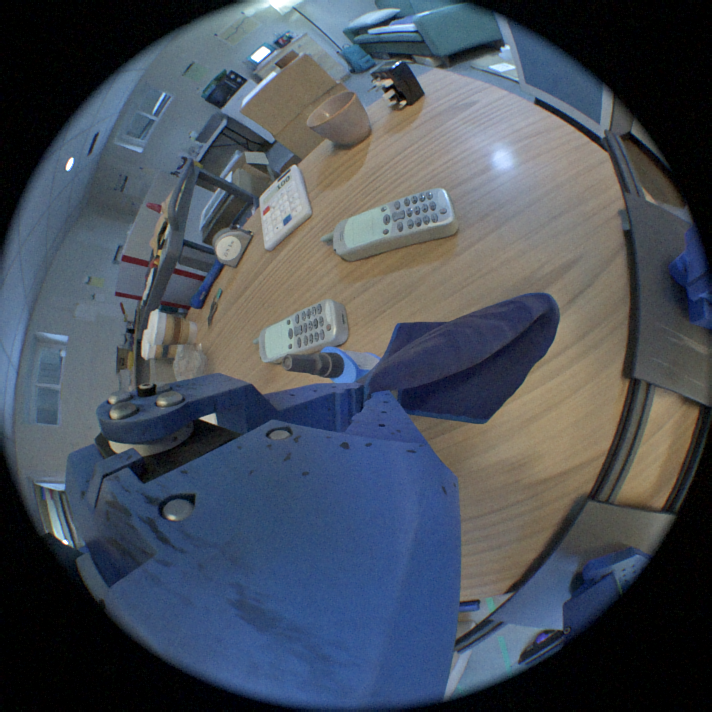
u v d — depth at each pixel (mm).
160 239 643
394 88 203
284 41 904
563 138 114
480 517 153
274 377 313
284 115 662
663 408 67
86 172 936
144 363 1849
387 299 228
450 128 194
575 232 127
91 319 1425
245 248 404
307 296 291
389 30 689
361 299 245
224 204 981
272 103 587
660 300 64
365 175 260
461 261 189
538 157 138
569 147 113
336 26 898
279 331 279
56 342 1056
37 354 823
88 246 1484
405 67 163
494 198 170
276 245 342
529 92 488
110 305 1673
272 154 2031
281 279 326
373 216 218
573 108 337
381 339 228
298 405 67
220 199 955
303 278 299
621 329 103
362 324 241
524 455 144
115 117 749
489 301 173
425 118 213
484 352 112
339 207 278
